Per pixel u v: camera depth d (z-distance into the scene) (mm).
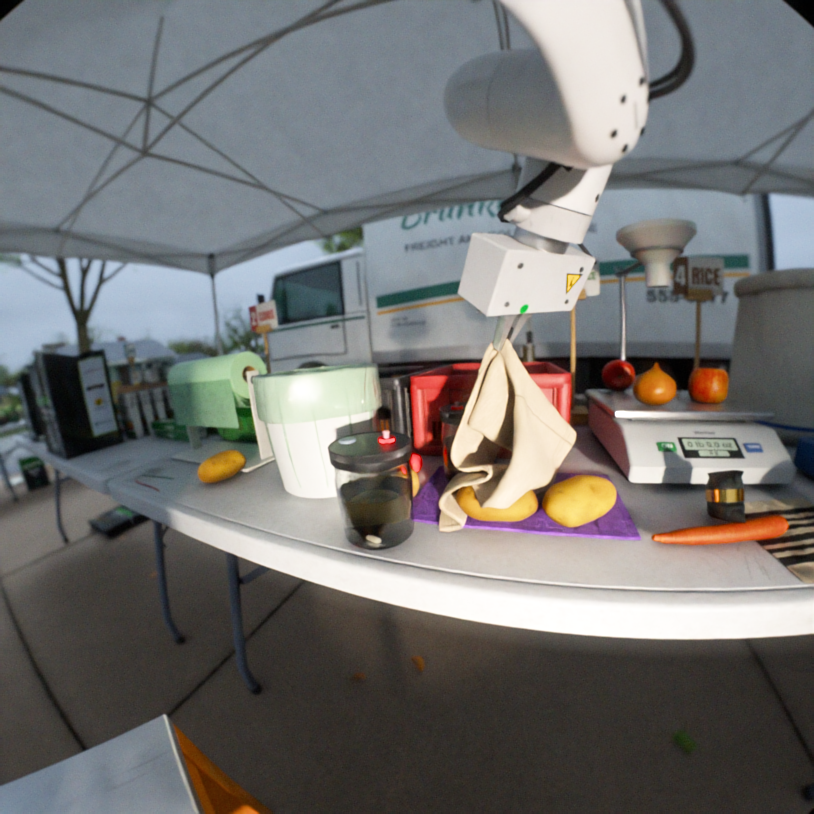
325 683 743
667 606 196
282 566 347
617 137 117
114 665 692
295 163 1746
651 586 221
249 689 683
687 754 386
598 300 2657
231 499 470
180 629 899
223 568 1280
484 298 274
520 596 244
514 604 244
